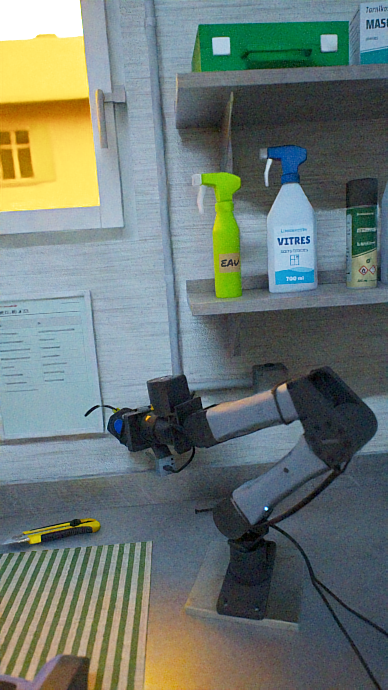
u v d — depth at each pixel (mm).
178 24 927
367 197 821
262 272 1028
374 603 740
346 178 1001
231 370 1066
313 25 764
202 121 917
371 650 654
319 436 609
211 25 751
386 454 1090
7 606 783
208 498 1086
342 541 901
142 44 930
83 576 846
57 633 719
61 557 905
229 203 831
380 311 1060
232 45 759
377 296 808
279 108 865
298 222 859
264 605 717
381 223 933
